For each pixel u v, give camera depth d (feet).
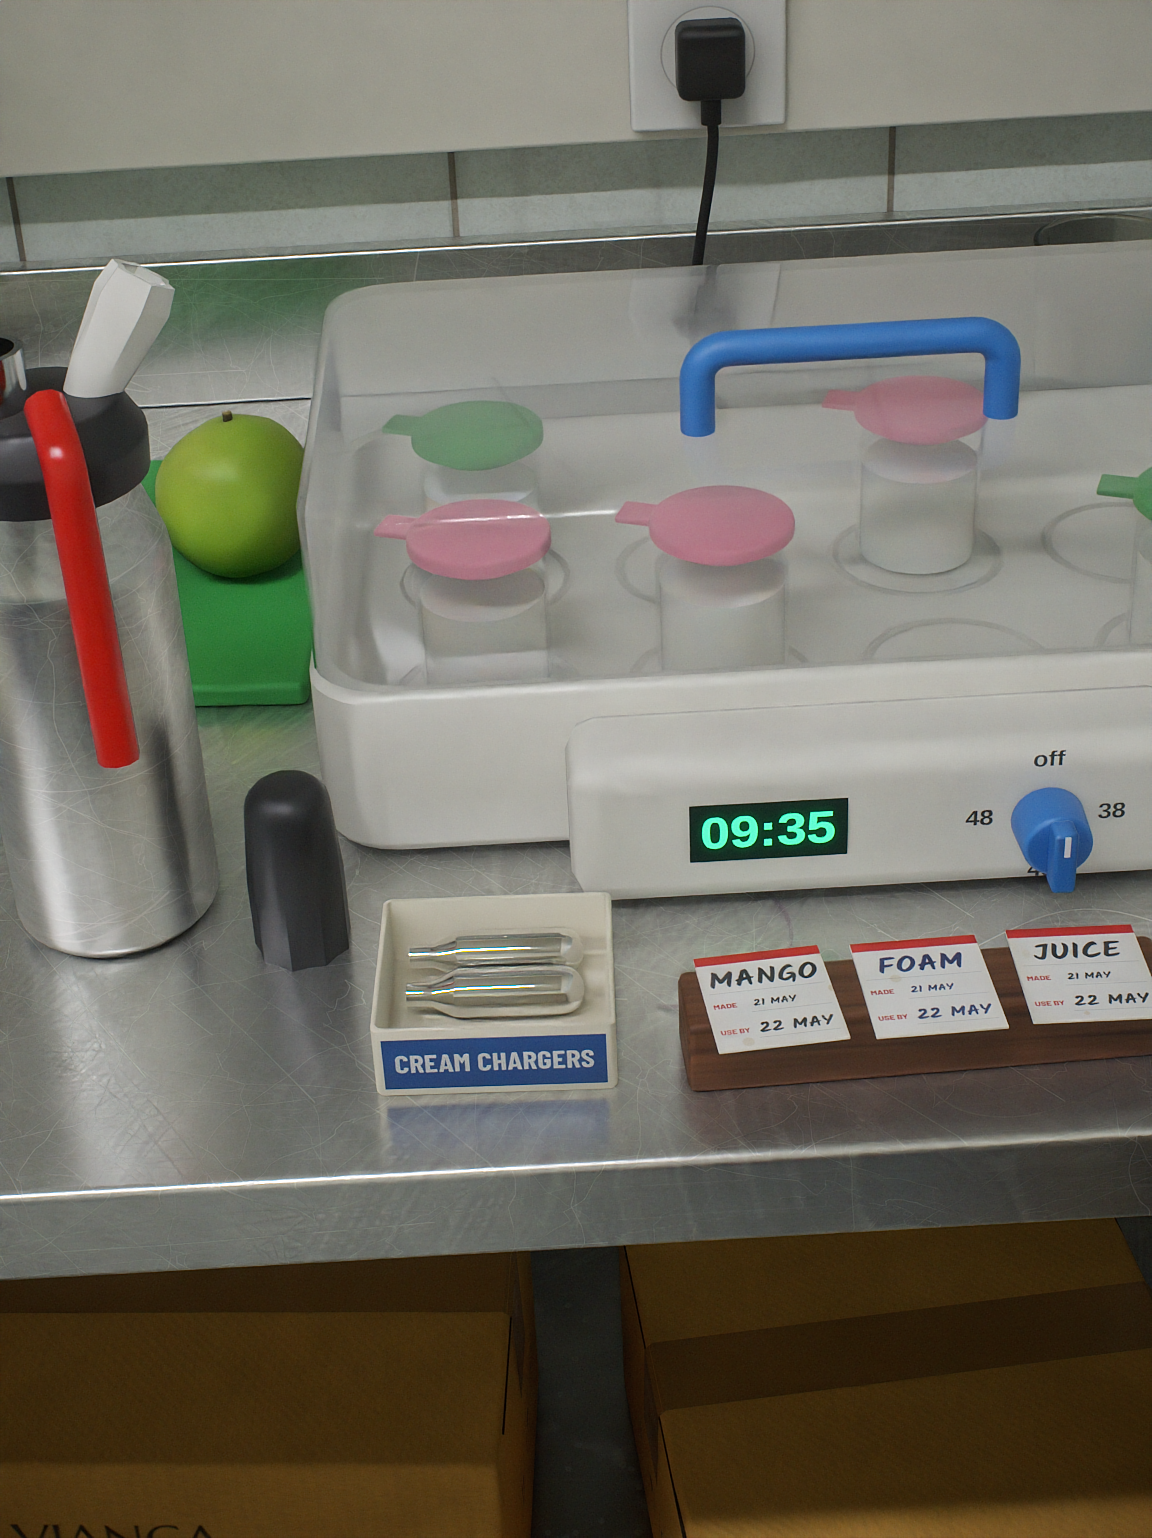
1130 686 2.855
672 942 2.798
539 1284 5.057
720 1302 4.262
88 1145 2.532
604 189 4.184
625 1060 2.611
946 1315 4.203
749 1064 2.537
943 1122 2.496
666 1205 2.497
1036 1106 2.510
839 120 3.996
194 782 2.792
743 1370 4.115
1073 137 4.159
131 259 4.176
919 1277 4.291
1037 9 3.909
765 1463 3.936
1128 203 4.170
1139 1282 4.250
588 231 4.184
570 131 3.993
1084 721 2.772
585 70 3.940
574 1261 5.112
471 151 4.142
